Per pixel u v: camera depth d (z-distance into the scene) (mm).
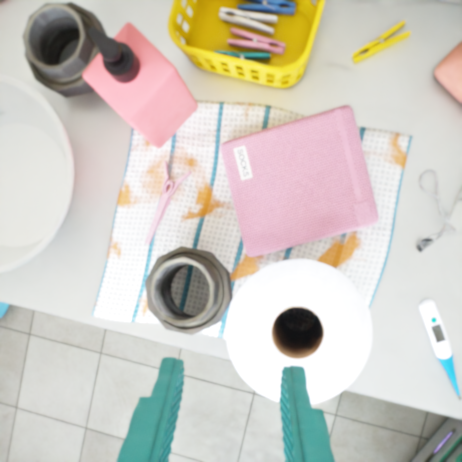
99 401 1644
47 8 609
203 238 680
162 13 670
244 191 644
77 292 717
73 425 1665
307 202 632
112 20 681
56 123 621
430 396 647
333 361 435
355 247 648
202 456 1599
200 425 1593
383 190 637
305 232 635
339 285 430
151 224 683
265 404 1555
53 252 718
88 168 701
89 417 1654
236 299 445
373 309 652
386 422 1498
